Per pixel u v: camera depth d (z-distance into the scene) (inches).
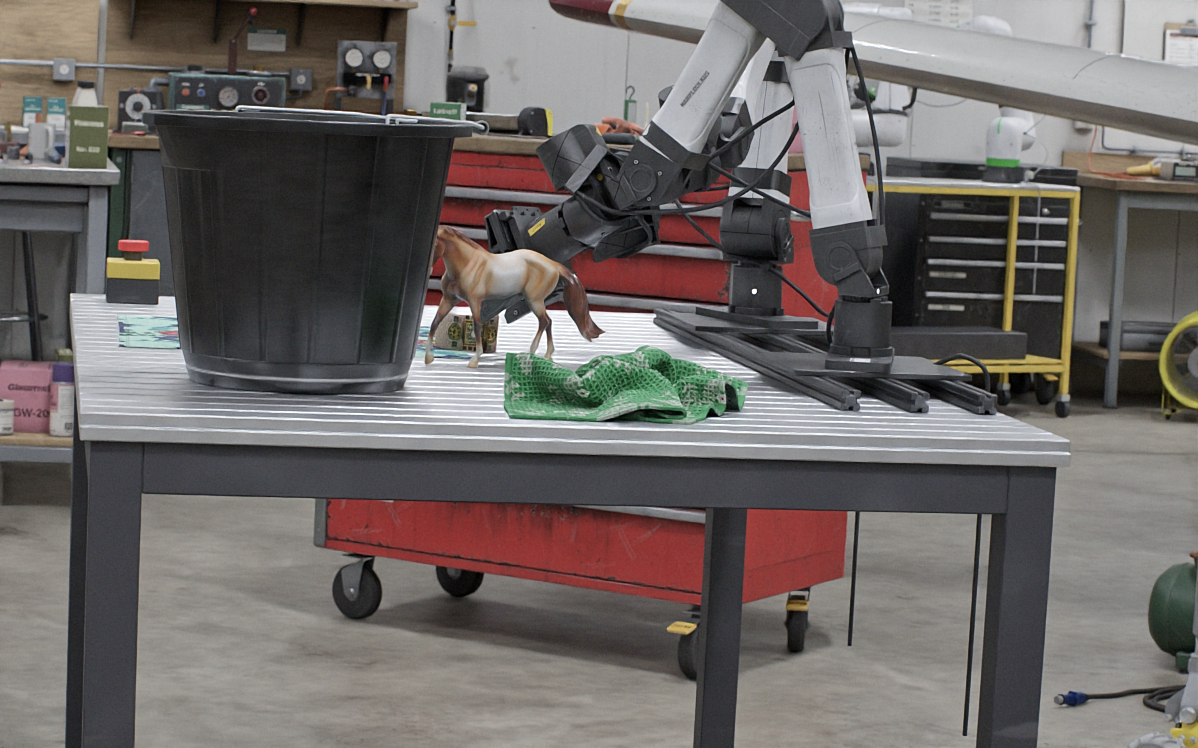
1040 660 116.49
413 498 111.66
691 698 244.22
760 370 135.84
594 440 112.26
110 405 111.38
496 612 278.48
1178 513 366.43
